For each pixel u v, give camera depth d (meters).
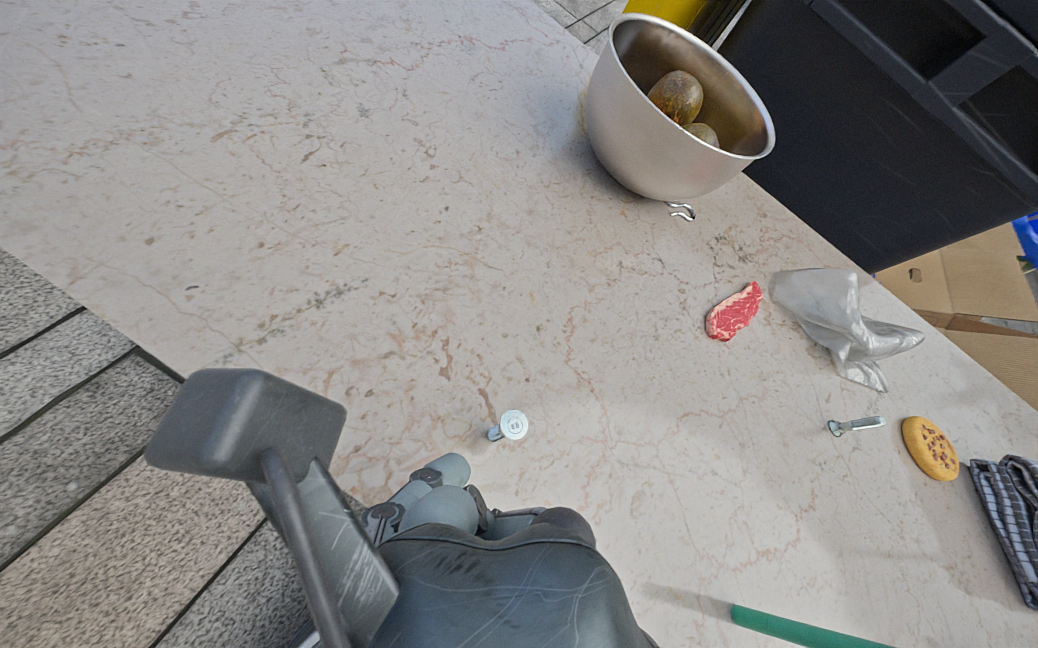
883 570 0.394
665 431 0.366
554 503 0.297
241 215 0.301
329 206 0.334
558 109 0.531
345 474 0.254
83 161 0.275
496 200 0.412
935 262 1.312
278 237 0.305
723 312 0.461
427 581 0.078
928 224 0.770
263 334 0.271
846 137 0.751
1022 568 0.457
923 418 0.517
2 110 0.270
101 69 0.309
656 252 0.477
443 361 0.312
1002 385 0.686
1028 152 0.632
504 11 0.591
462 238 0.373
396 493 0.174
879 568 0.393
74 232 0.255
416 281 0.334
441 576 0.080
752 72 0.765
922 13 0.598
